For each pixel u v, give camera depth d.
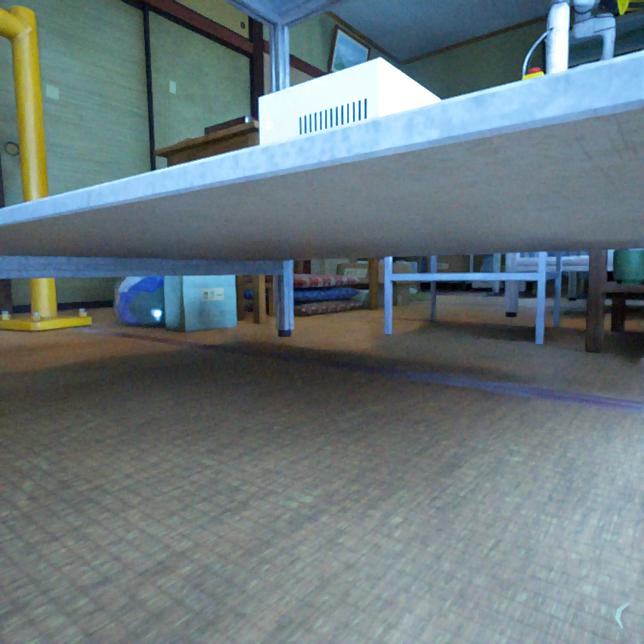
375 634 0.239
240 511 0.364
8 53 2.234
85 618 0.252
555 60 1.949
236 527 0.341
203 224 0.331
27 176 1.591
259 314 1.697
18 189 2.299
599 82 0.105
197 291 1.498
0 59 2.210
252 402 0.670
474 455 0.470
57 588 0.277
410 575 0.285
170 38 2.867
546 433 0.531
